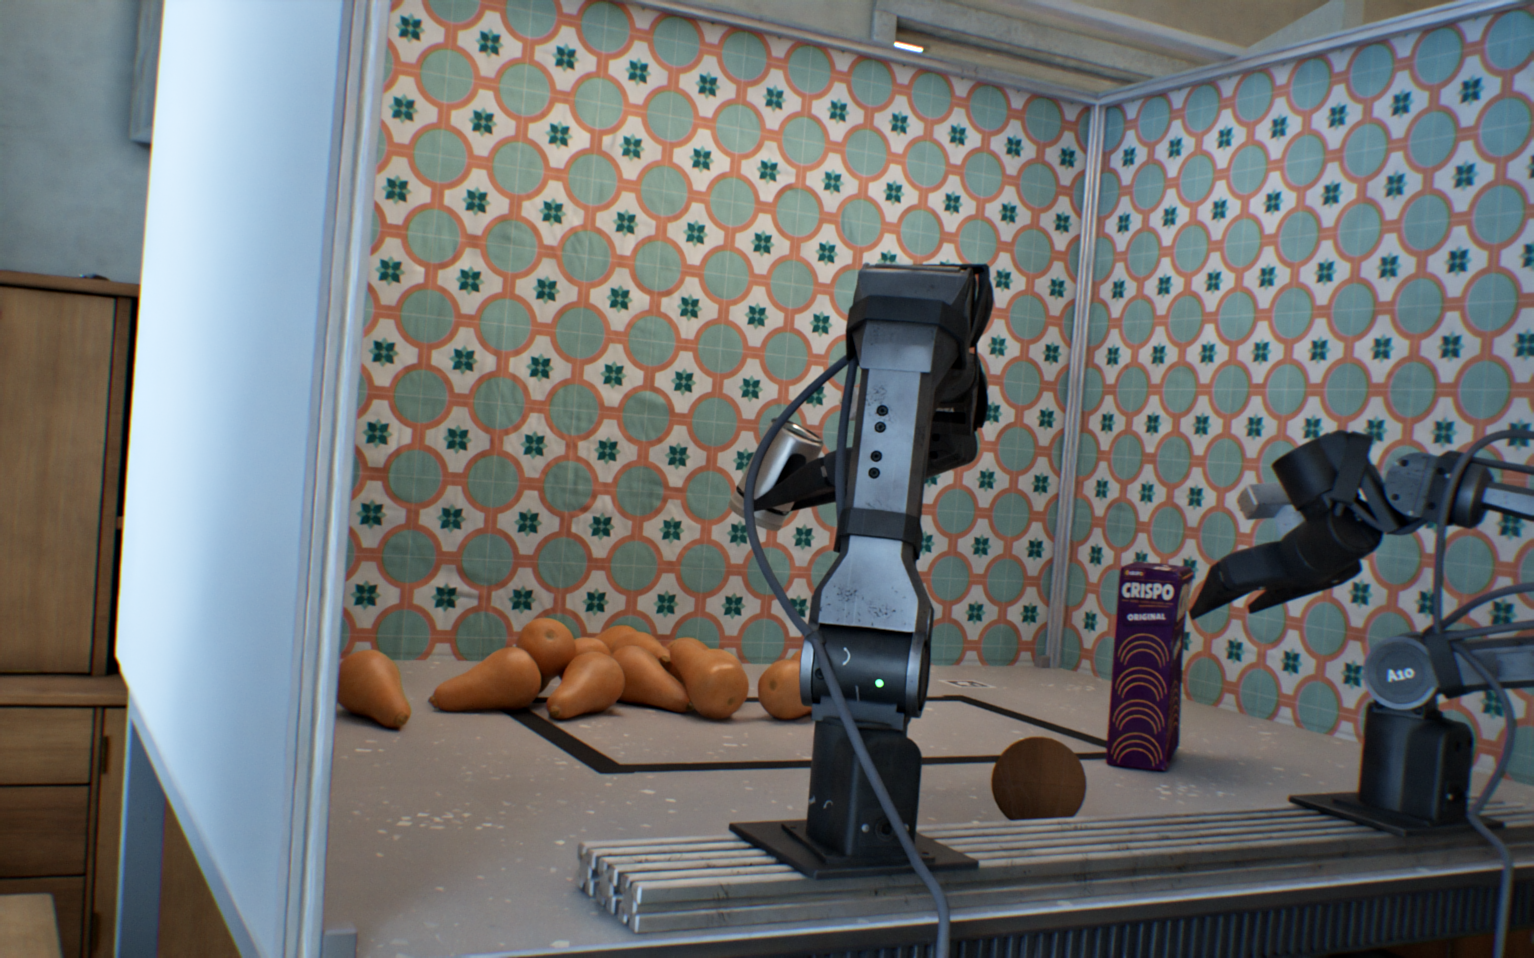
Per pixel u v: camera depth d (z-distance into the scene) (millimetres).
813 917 993
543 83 2006
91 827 2053
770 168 2164
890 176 2255
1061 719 1909
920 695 1033
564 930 933
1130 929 1062
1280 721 2015
